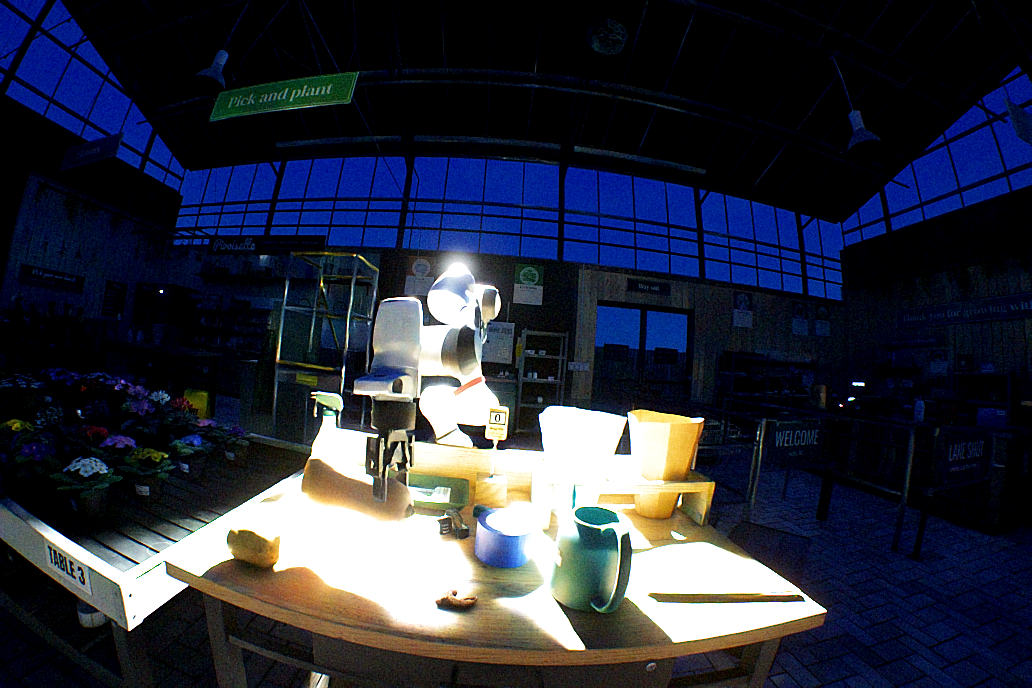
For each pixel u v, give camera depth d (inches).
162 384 146.43
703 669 35.09
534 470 34.87
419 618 15.57
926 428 69.16
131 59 161.98
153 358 135.87
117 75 164.02
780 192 224.78
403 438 22.63
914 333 151.10
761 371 200.32
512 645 13.88
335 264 241.34
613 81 181.81
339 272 230.02
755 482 76.37
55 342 142.13
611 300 228.53
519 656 13.52
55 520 19.21
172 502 30.01
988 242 101.29
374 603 16.33
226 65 180.80
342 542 22.45
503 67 185.36
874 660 26.35
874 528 63.63
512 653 13.56
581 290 230.32
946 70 96.25
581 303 229.49
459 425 203.46
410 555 22.13
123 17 134.69
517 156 243.45
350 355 208.82
